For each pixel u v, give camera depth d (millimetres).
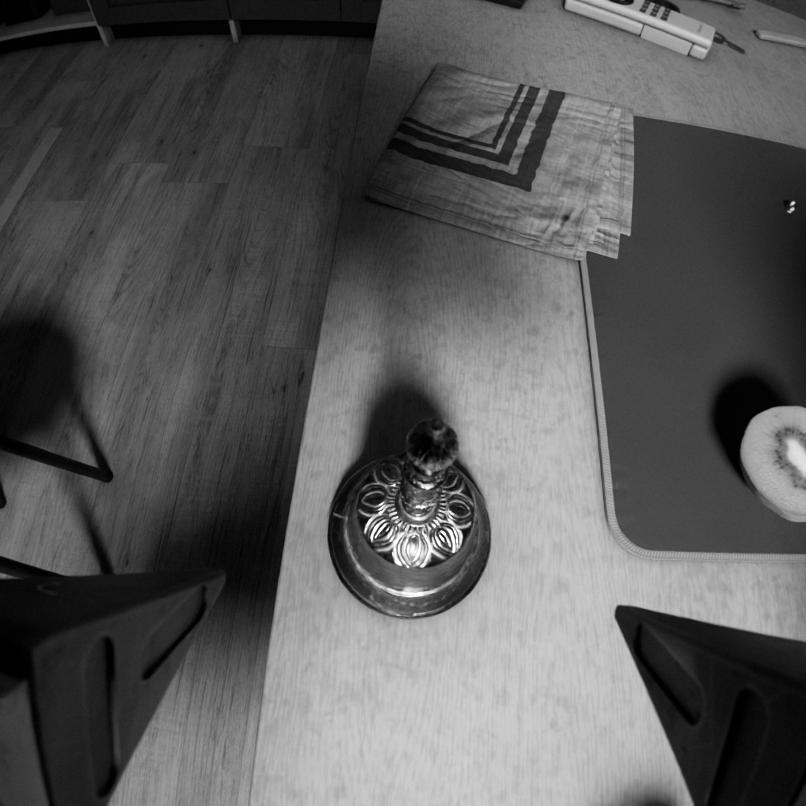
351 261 307
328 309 291
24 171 1367
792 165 367
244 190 1338
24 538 924
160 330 1138
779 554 234
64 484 975
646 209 332
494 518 242
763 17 502
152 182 1347
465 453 256
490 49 417
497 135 357
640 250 315
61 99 1525
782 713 51
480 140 353
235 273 1215
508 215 323
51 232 1262
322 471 249
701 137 373
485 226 320
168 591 78
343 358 277
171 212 1298
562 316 294
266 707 203
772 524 241
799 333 293
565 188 332
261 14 1556
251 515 966
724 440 260
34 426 1025
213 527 953
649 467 252
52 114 1488
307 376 1100
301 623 219
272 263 1232
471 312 293
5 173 1365
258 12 1549
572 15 455
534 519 242
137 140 1426
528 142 354
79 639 54
